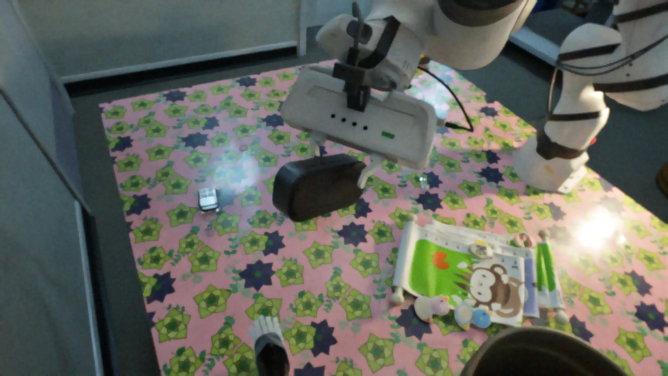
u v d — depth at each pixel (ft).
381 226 2.741
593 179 3.373
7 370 2.558
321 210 1.414
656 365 2.221
